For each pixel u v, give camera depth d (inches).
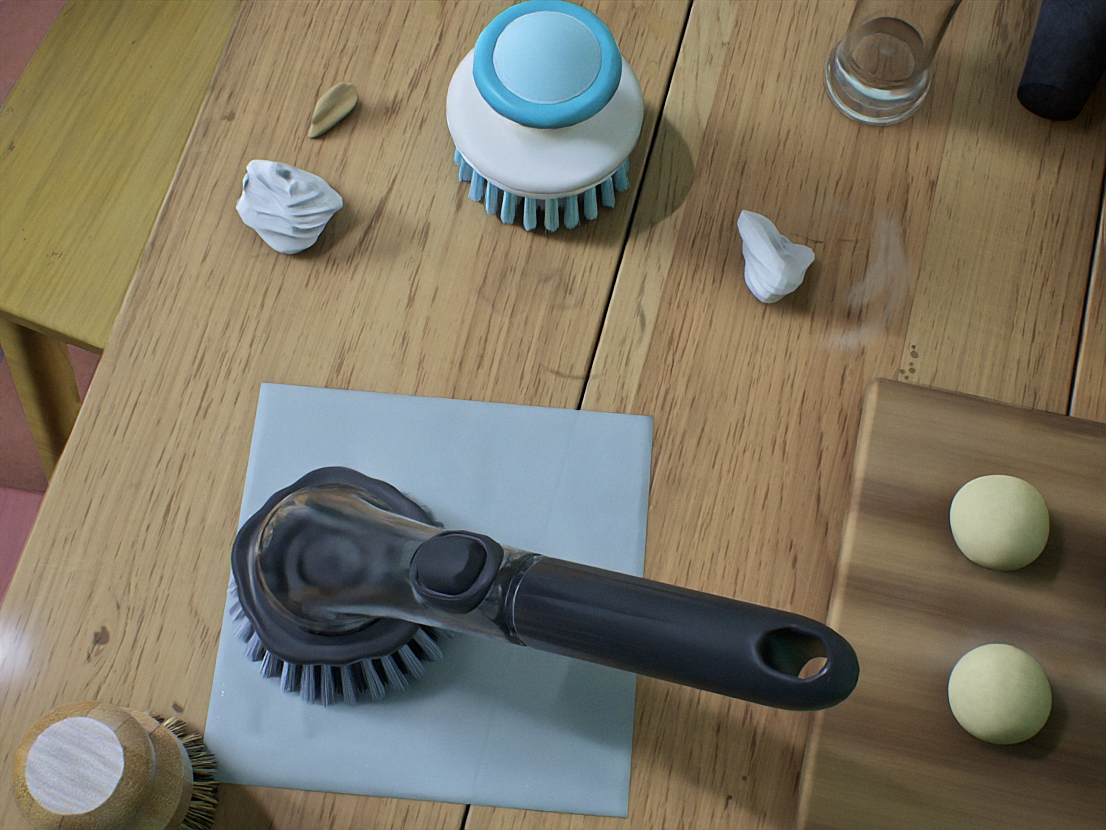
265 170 26.58
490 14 28.85
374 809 23.82
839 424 26.23
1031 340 26.87
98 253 39.47
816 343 26.73
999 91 28.59
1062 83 27.30
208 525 25.30
